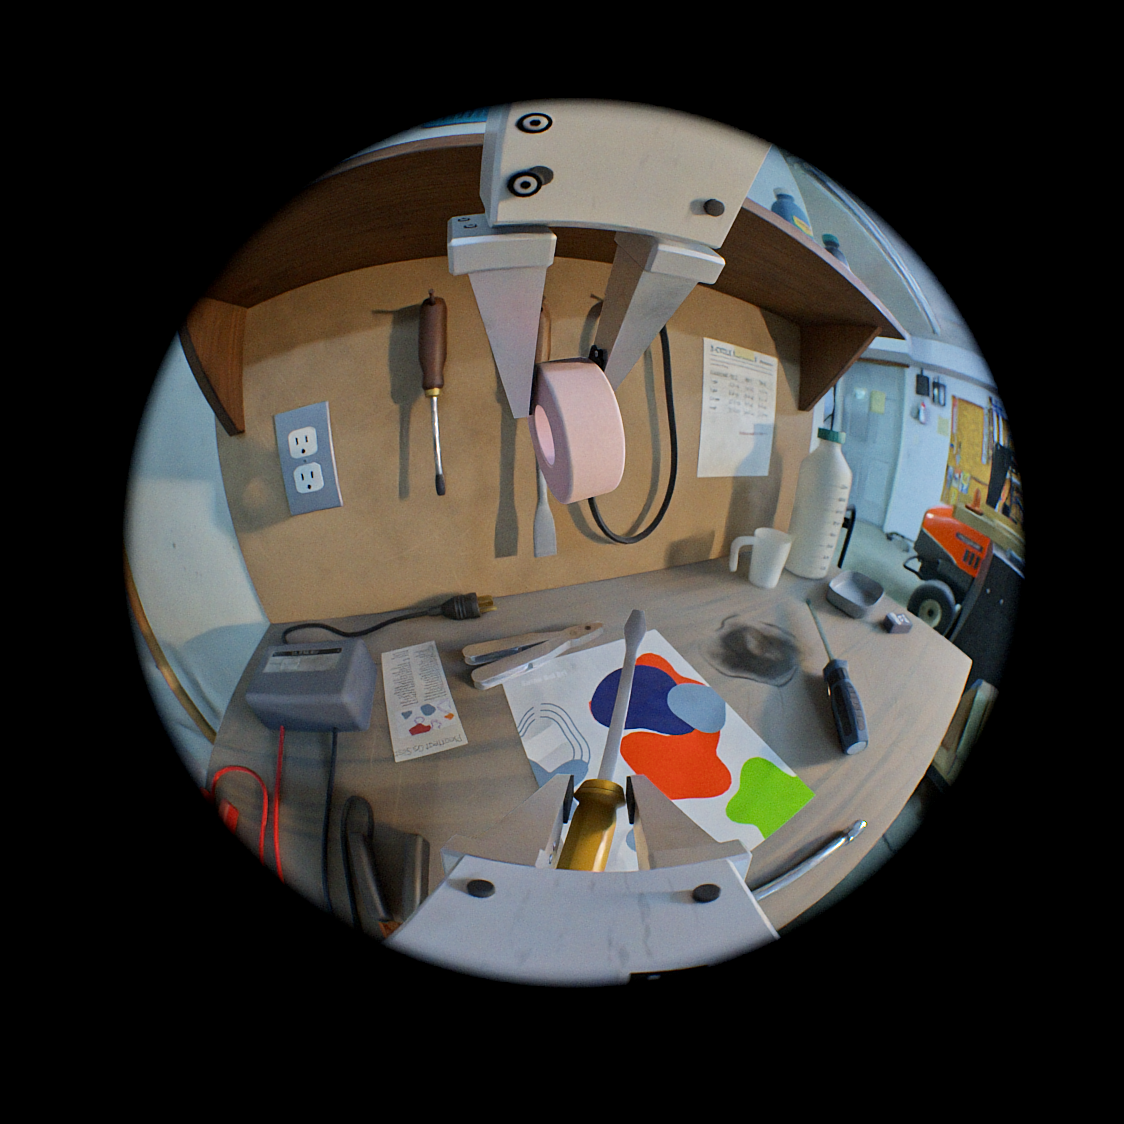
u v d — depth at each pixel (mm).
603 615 370
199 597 254
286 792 128
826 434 360
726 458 425
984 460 1213
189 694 273
